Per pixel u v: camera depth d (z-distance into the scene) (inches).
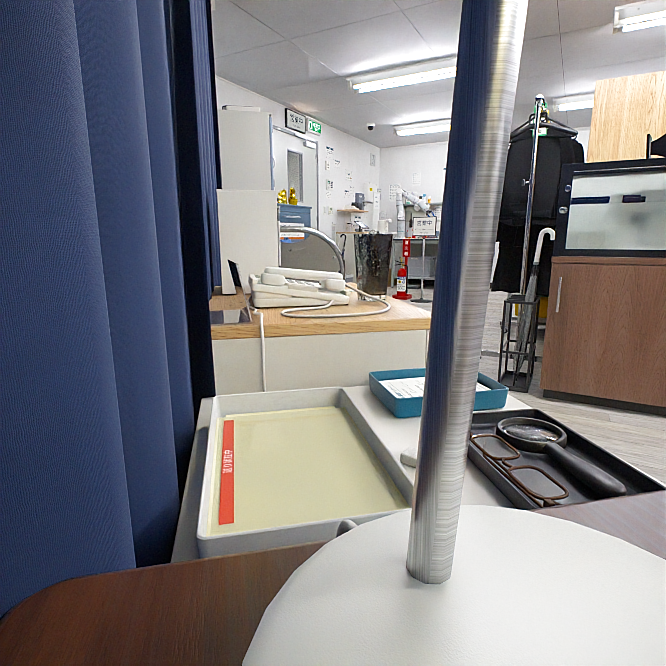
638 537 8.31
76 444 7.26
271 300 34.85
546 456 19.39
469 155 4.58
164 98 18.56
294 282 37.66
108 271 12.20
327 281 35.66
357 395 27.23
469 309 4.97
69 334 6.98
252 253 42.27
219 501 15.38
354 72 165.83
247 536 12.51
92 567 7.72
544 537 6.96
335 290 37.95
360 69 162.86
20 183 6.22
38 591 7.12
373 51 147.03
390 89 185.13
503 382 103.43
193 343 28.28
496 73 4.34
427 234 226.73
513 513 7.59
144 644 6.16
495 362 120.66
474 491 16.96
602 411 86.83
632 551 6.67
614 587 5.94
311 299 35.53
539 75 169.42
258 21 126.33
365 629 5.32
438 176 293.62
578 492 16.66
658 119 88.15
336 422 21.88
